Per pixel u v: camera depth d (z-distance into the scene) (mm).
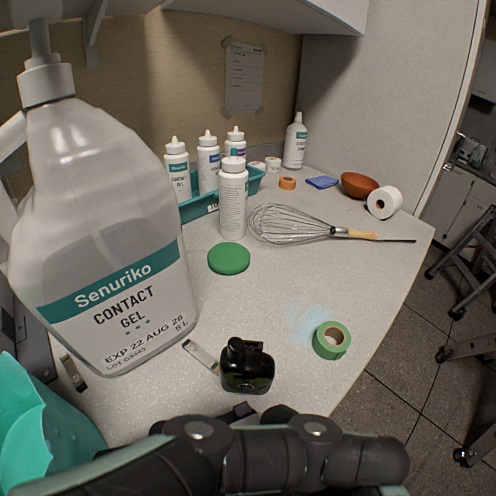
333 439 59
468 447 653
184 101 513
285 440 60
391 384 1012
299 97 723
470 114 1500
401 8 342
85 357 191
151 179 162
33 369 221
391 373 1061
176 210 194
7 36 185
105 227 147
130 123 457
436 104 422
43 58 99
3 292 269
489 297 1452
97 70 342
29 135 116
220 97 571
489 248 1131
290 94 730
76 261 140
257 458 53
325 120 696
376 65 485
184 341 293
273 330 312
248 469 51
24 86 100
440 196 1728
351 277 395
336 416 912
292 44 603
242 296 357
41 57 97
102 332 187
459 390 915
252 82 604
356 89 567
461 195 1563
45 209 124
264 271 400
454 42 303
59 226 127
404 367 1080
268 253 436
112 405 216
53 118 119
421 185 552
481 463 561
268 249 445
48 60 103
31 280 123
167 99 482
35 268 122
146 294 204
